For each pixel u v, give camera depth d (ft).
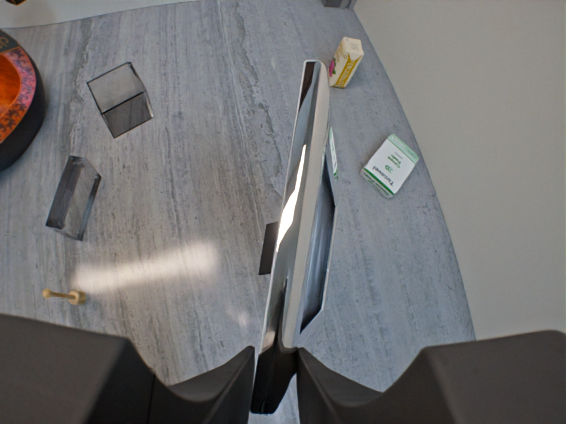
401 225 1.767
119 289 1.389
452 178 1.711
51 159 1.488
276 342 0.344
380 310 1.601
